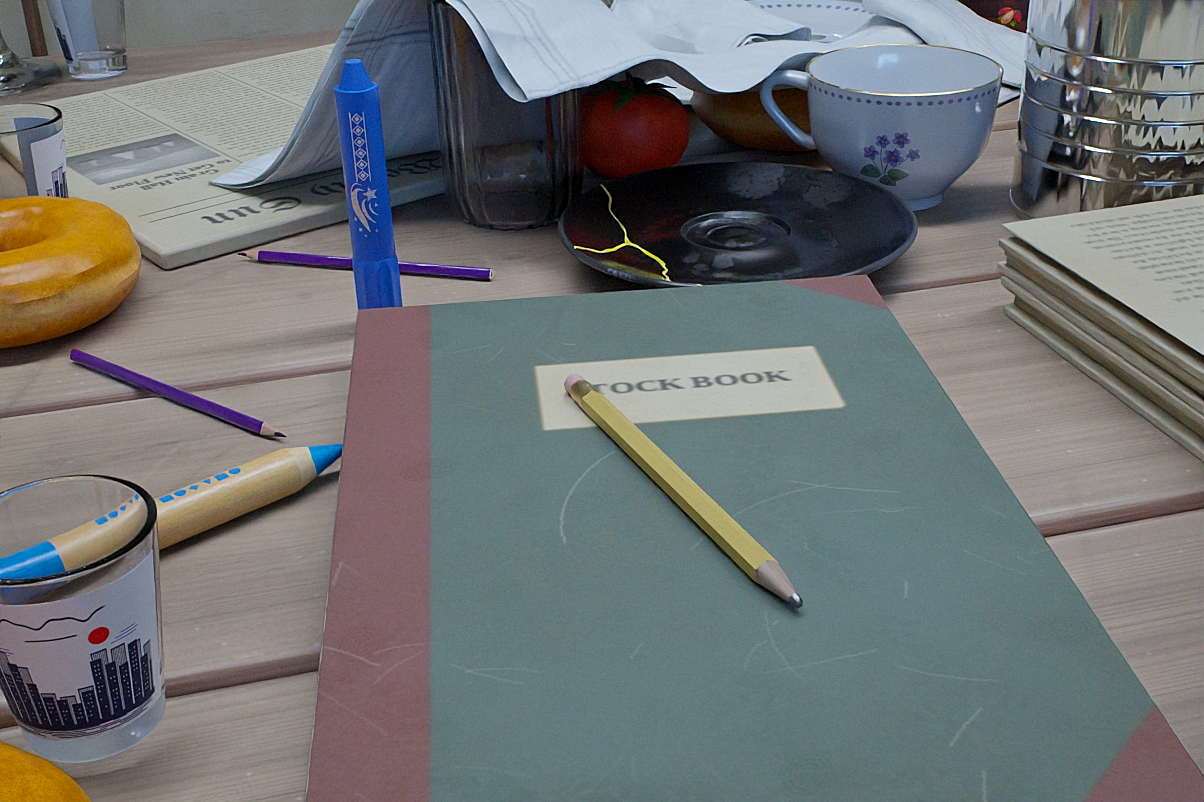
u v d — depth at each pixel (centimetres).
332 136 68.2
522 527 41.2
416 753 33.0
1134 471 47.3
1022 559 39.1
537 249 65.6
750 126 74.9
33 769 31.0
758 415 46.6
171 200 69.9
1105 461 47.9
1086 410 51.0
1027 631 36.4
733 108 75.1
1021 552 39.4
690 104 82.3
